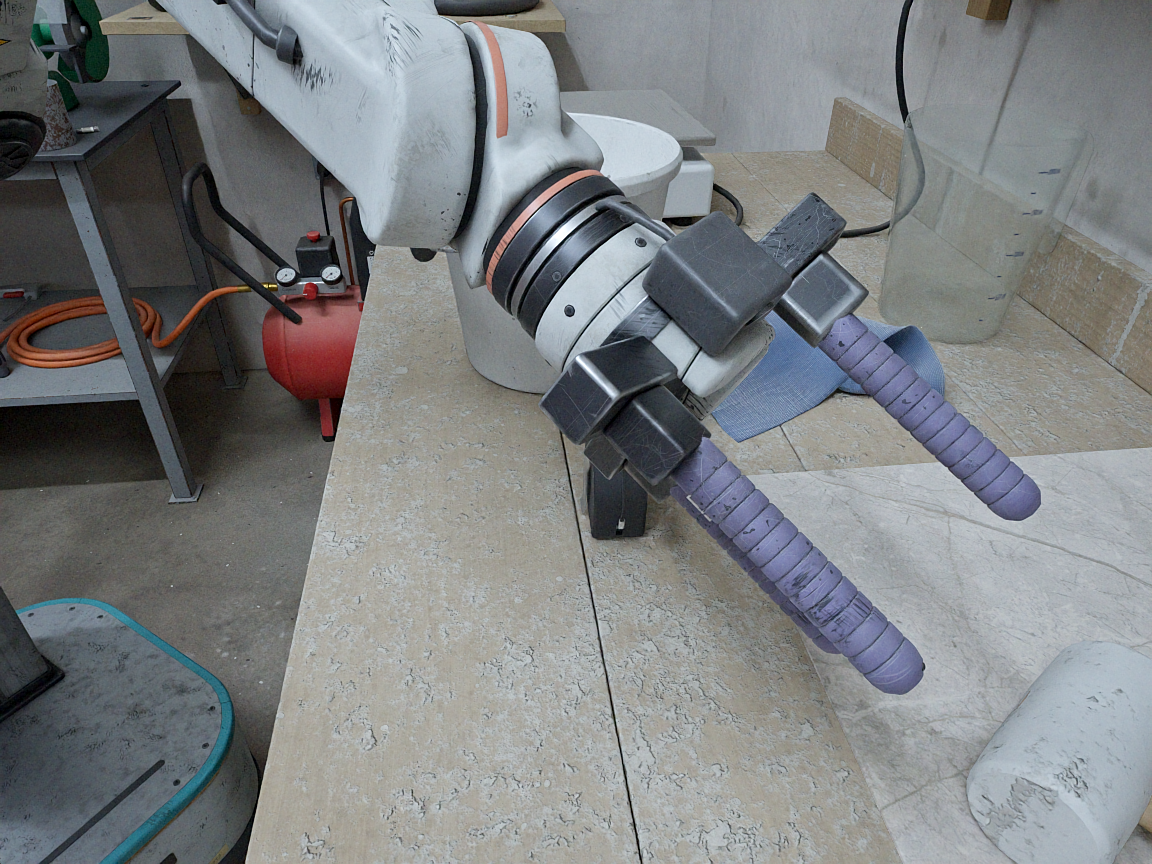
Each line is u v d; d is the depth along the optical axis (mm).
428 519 534
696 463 239
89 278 2123
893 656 225
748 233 970
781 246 286
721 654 445
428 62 272
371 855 352
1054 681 369
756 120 1678
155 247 2098
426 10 314
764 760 392
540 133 290
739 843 358
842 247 938
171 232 2080
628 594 481
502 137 285
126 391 1675
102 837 942
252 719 1375
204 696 1104
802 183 1131
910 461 595
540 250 277
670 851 355
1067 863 326
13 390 1672
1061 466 589
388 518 535
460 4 1501
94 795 985
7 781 998
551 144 289
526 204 282
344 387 1926
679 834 361
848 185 1127
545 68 293
